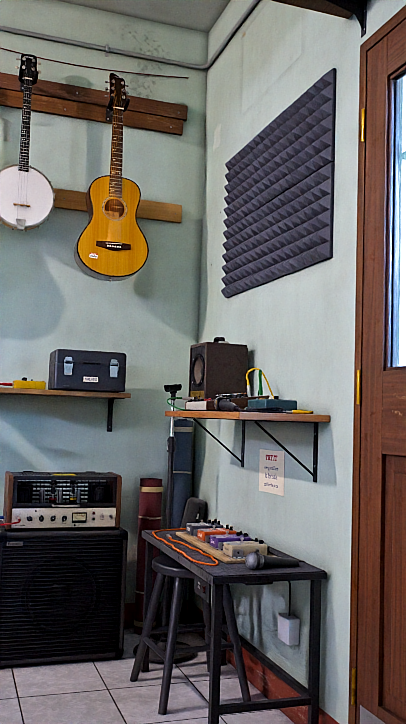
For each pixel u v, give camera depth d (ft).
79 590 9.252
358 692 6.412
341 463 6.904
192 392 9.163
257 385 8.937
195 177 11.418
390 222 6.417
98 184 10.238
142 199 11.110
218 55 11.104
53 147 10.710
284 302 8.328
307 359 7.698
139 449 10.851
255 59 9.626
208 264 10.990
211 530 8.206
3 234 10.395
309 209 7.660
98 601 9.215
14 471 10.240
